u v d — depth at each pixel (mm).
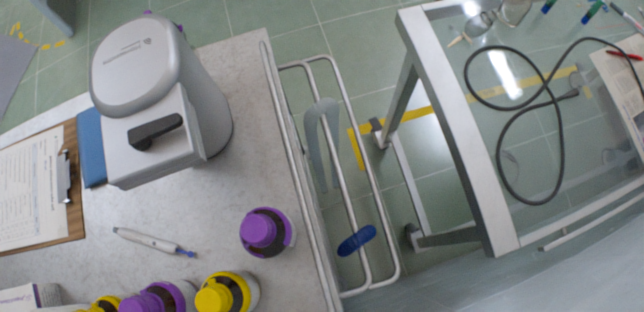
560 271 531
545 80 590
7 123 1634
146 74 344
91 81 349
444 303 673
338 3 1639
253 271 516
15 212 551
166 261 525
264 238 388
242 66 588
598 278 397
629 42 609
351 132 1494
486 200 558
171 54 348
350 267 1379
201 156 354
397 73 1542
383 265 1373
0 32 1819
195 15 1674
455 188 1421
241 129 564
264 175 546
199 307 374
